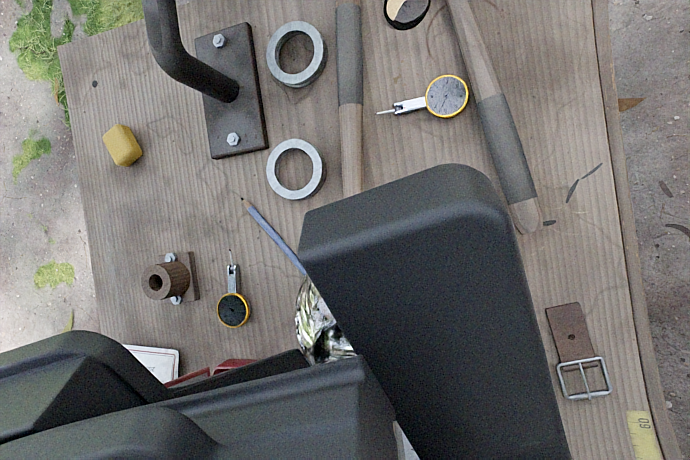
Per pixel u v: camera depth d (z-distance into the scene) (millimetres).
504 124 364
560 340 380
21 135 1662
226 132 459
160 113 497
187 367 504
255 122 448
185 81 382
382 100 420
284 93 450
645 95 1049
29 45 1614
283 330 464
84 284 1609
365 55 423
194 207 490
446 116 390
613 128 363
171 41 353
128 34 505
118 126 491
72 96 534
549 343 386
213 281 487
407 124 414
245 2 458
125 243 521
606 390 375
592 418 379
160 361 498
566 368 379
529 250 387
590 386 378
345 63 399
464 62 396
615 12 1061
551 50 374
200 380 115
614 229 366
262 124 448
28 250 1684
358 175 400
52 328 1668
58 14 1574
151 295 459
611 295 370
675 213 1043
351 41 398
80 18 1549
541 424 53
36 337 1694
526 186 362
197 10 476
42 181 1645
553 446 55
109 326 535
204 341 495
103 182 527
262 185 463
